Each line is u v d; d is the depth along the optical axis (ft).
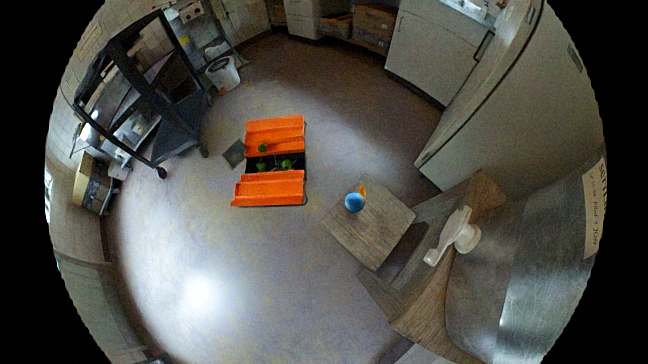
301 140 3.065
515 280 0.315
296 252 2.622
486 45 1.557
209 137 3.631
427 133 3.513
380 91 4.065
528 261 0.289
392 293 1.162
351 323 2.111
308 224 2.805
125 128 3.206
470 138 1.543
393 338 1.922
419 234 2.660
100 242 1.844
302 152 3.089
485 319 0.372
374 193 2.466
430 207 1.917
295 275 2.470
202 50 3.158
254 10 4.455
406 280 1.725
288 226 2.795
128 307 1.520
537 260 0.238
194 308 2.067
